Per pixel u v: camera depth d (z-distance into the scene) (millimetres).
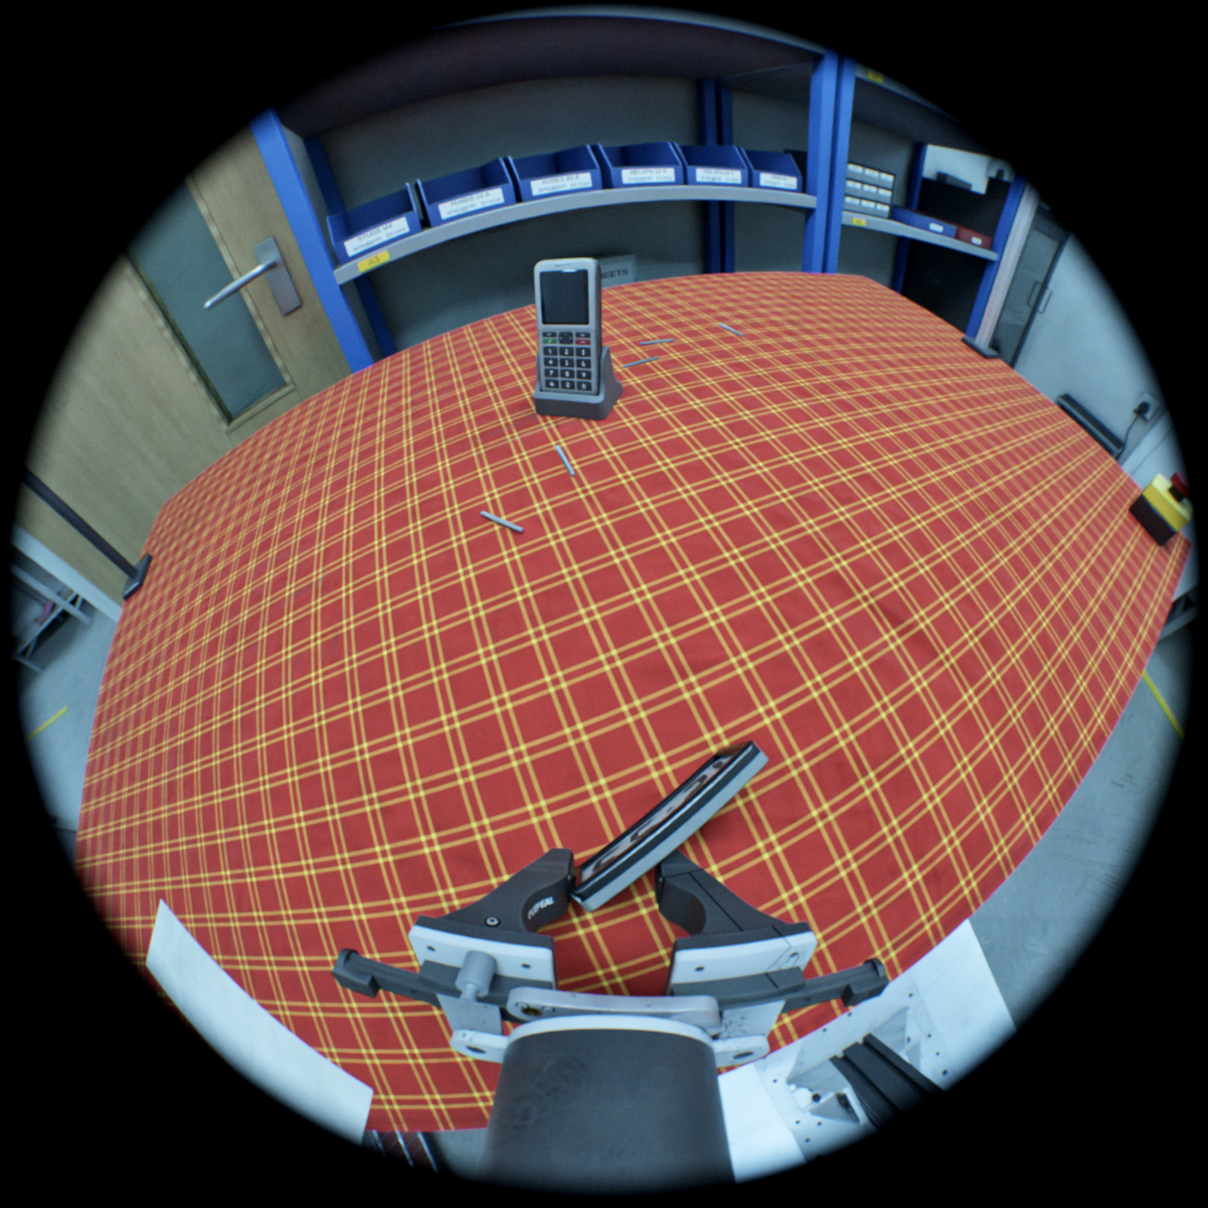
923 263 1030
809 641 236
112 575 620
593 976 153
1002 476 293
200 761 224
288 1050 111
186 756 226
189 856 180
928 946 128
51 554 476
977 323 944
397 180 564
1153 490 209
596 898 137
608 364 337
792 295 531
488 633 261
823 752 201
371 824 202
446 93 412
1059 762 157
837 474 303
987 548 252
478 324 540
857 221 593
